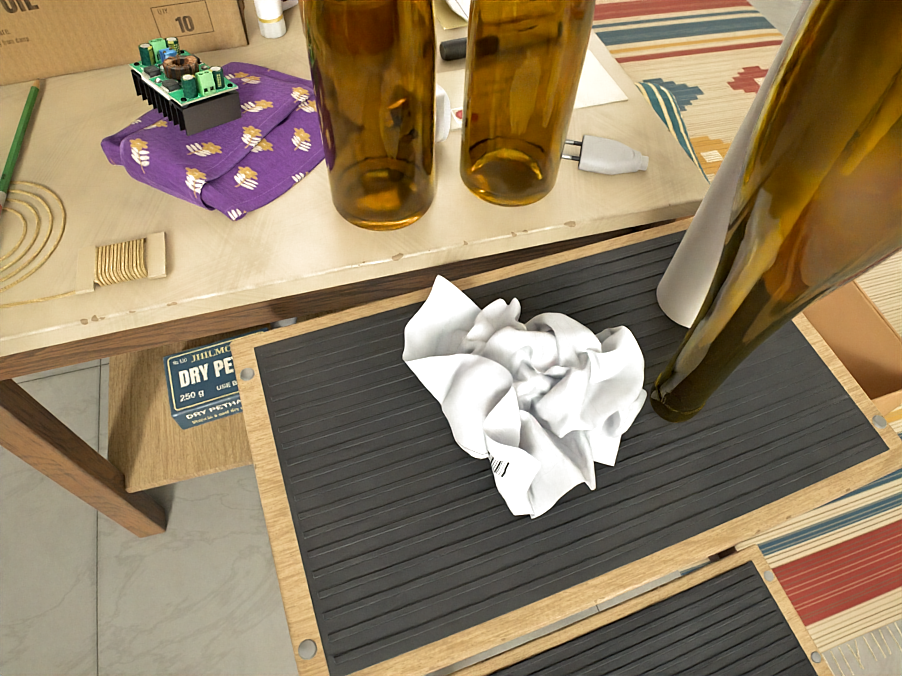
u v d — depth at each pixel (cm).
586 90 53.9
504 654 49.1
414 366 35.7
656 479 34.9
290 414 36.4
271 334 39.7
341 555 32.0
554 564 32.1
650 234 45.8
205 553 75.3
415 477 34.4
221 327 46.7
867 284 103.3
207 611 71.6
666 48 142.1
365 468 34.7
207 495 79.5
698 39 145.1
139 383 74.0
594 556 32.4
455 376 35.2
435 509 33.4
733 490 34.6
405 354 36.2
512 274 43.2
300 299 46.6
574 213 45.4
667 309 41.0
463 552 32.3
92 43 51.7
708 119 127.3
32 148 47.7
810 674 48.4
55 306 39.2
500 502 33.9
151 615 71.0
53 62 51.9
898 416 88.9
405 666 29.2
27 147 47.8
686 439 36.2
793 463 35.7
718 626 50.4
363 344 39.3
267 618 71.4
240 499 79.4
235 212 42.9
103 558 74.4
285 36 57.5
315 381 37.7
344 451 35.2
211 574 74.0
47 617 70.2
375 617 30.3
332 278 42.2
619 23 147.5
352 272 42.3
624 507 33.8
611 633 50.1
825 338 80.9
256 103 47.7
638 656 49.1
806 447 36.3
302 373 37.9
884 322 71.4
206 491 79.8
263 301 45.5
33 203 44.3
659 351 39.8
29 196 44.7
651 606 51.3
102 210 44.1
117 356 76.0
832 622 72.6
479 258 48.8
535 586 31.3
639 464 35.4
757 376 38.8
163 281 40.6
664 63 138.4
